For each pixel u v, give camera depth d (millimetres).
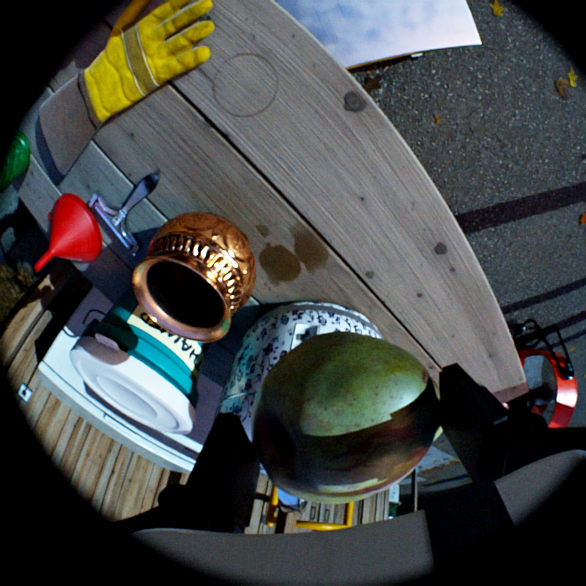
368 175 316
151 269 321
